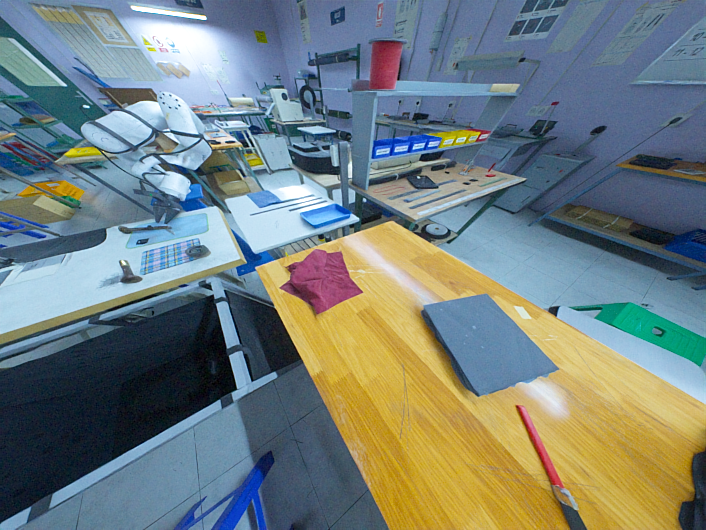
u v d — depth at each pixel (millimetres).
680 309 1174
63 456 537
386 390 311
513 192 1910
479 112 2013
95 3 2719
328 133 2042
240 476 651
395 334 382
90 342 463
